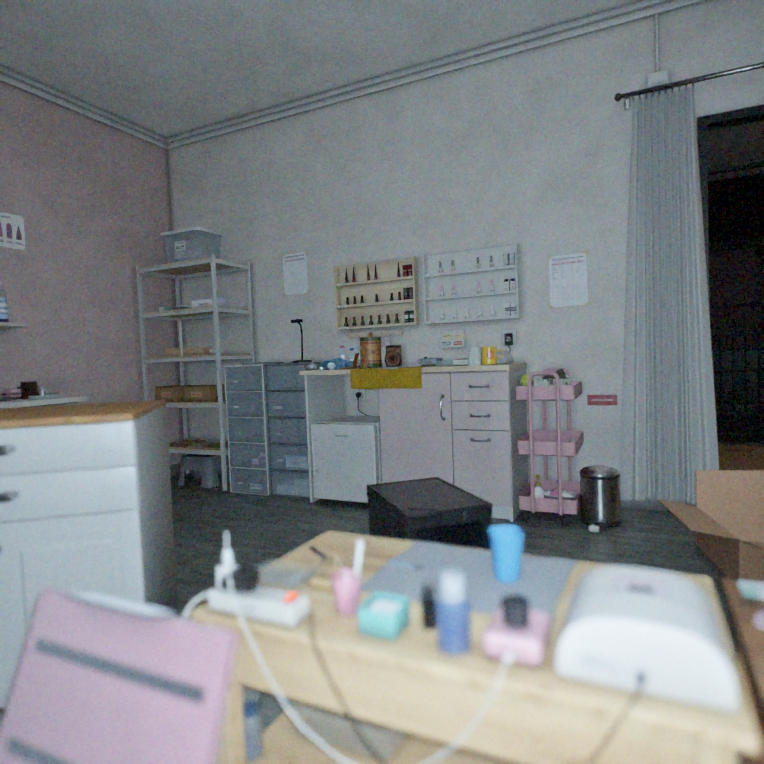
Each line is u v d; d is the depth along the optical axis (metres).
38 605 0.904
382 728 1.180
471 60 3.308
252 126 4.062
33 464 1.479
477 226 3.371
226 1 2.751
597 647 0.748
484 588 1.073
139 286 4.097
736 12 2.738
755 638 0.857
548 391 2.797
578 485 3.159
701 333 2.803
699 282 2.790
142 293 4.199
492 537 1.095
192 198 4.356
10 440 1.464
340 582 0.974
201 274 4.319
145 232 4.233
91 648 0.828
